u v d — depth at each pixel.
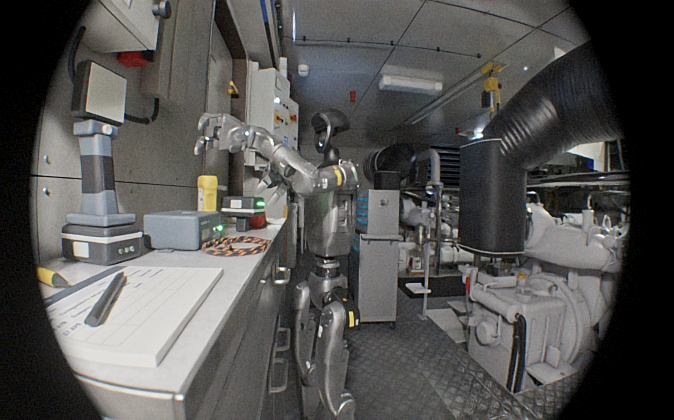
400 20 1.800
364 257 2.150
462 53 2.164
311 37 2.066
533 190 7.414
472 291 2.136
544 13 1.486
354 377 1.576
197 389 0.124
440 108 3.609
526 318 1.708
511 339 1.783
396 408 1.313
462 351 1.844
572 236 1.687
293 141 2.190
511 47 1.972
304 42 2.141
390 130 4.929
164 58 0.620
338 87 3.055
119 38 0.397
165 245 0.486
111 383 0.105
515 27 1.711
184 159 0.896
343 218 0.887
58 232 0.371
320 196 0.878
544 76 1.634
